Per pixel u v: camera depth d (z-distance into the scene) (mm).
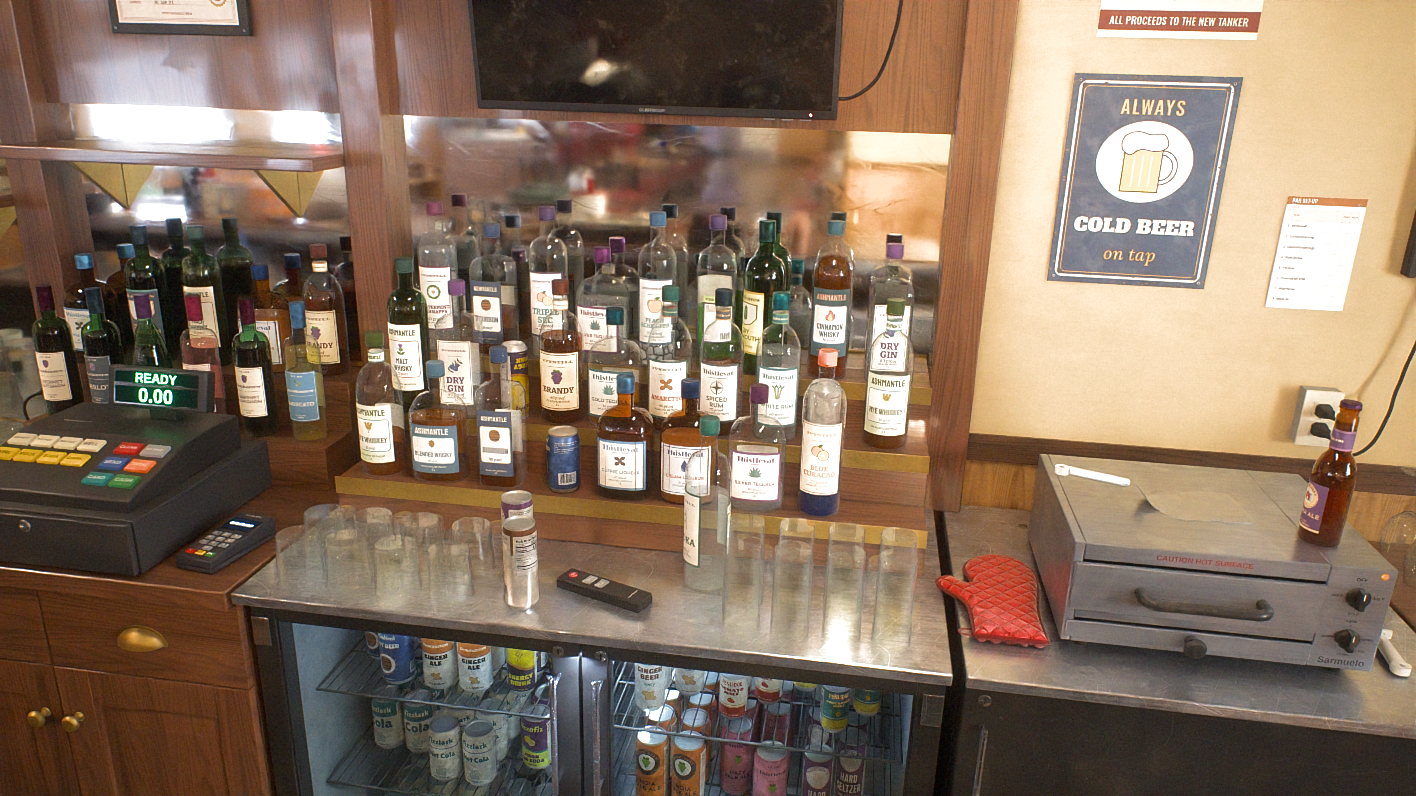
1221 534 1608
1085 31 1868
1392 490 2034
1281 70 1836
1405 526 2059
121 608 1831
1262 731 1555
